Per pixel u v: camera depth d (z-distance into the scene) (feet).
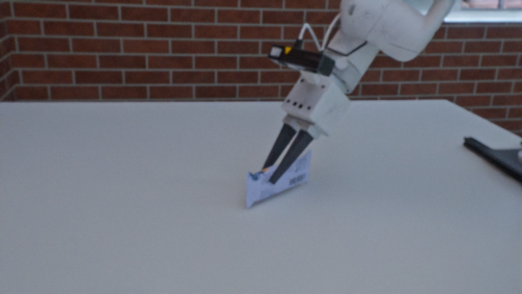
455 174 3.284
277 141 2.835
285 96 9.191
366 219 2.656
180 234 2.443
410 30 2.550
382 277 2.178
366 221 2.636
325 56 2.520
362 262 2.277
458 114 4.612
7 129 3.780
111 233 2.435
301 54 2.626
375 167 3.339
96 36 8.260
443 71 9.655
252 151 3.530
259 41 8.793
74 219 2.553
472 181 3.190
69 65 8.316
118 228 2.481
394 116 4.482
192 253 2.291
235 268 2.193
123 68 8.490
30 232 2.429
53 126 3.881
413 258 2.329
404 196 2.940
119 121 4.056
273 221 2.593
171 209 2.679
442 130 4.148
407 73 9.524
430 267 2.268
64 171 3.101
